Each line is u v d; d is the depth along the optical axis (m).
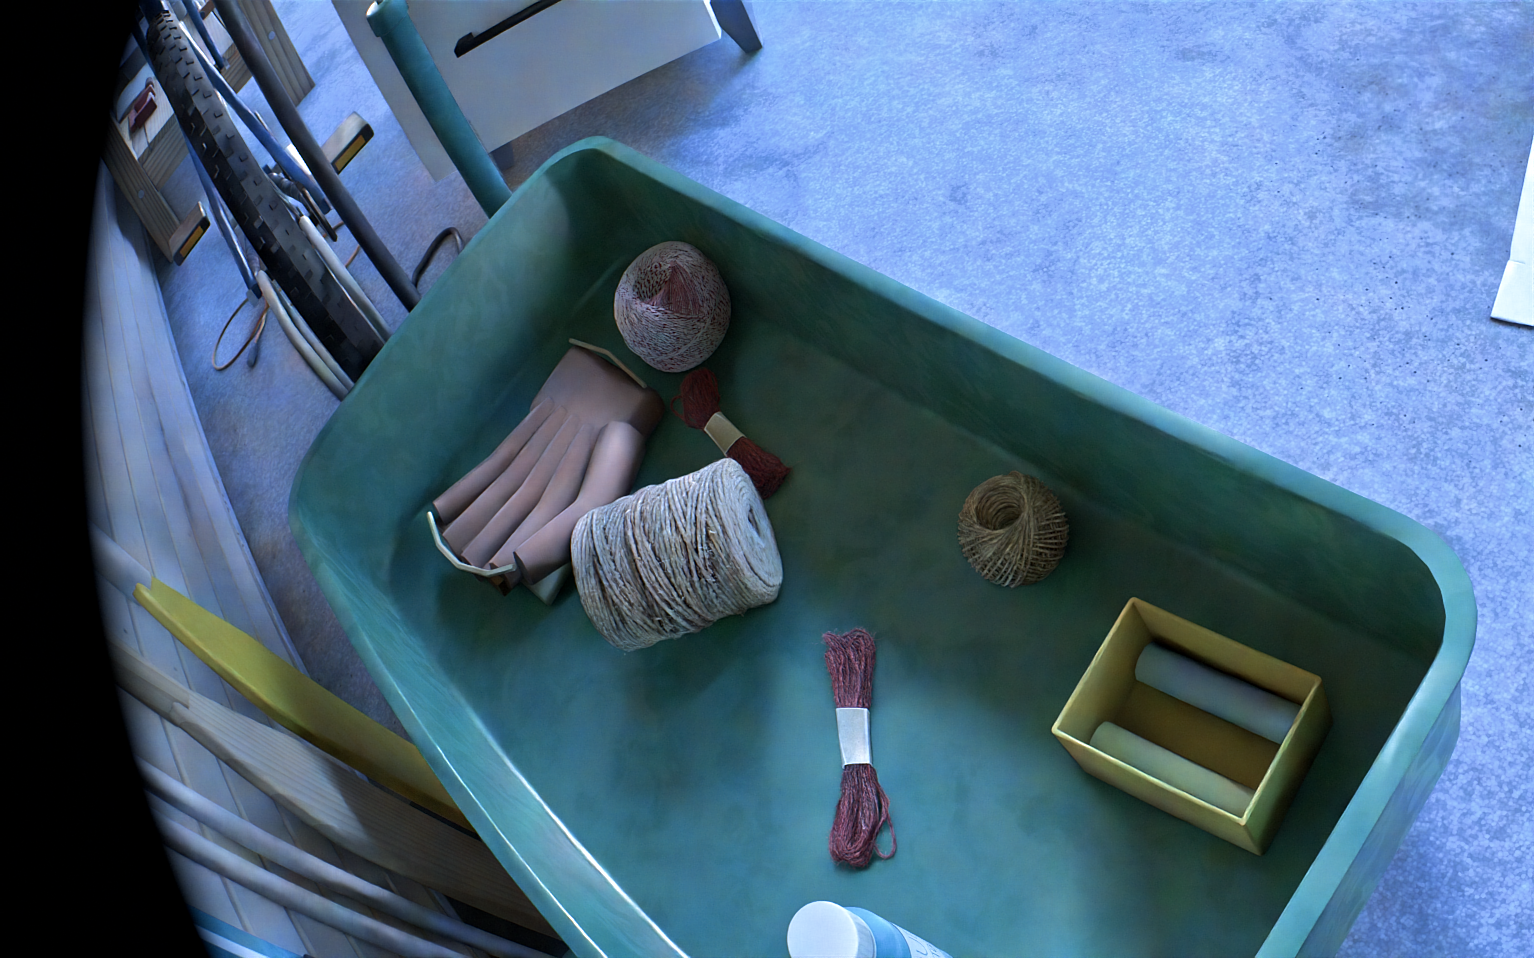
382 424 0.677
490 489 0.696
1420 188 1.183
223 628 0.522
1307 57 1.311
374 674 0.512
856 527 0.719
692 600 0.623
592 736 0.626
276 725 0.669
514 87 1.091
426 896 0.700
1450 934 0.773
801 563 0.704
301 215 0.791
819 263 0.686
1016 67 1.332
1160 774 0.597
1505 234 1.144
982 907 0.578
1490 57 1.300
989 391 0.684
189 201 1.451
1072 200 1.195
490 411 0.784
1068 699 0.651
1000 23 1.387
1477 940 0.770
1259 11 1.366
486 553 0.661
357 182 1.364
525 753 0.615
